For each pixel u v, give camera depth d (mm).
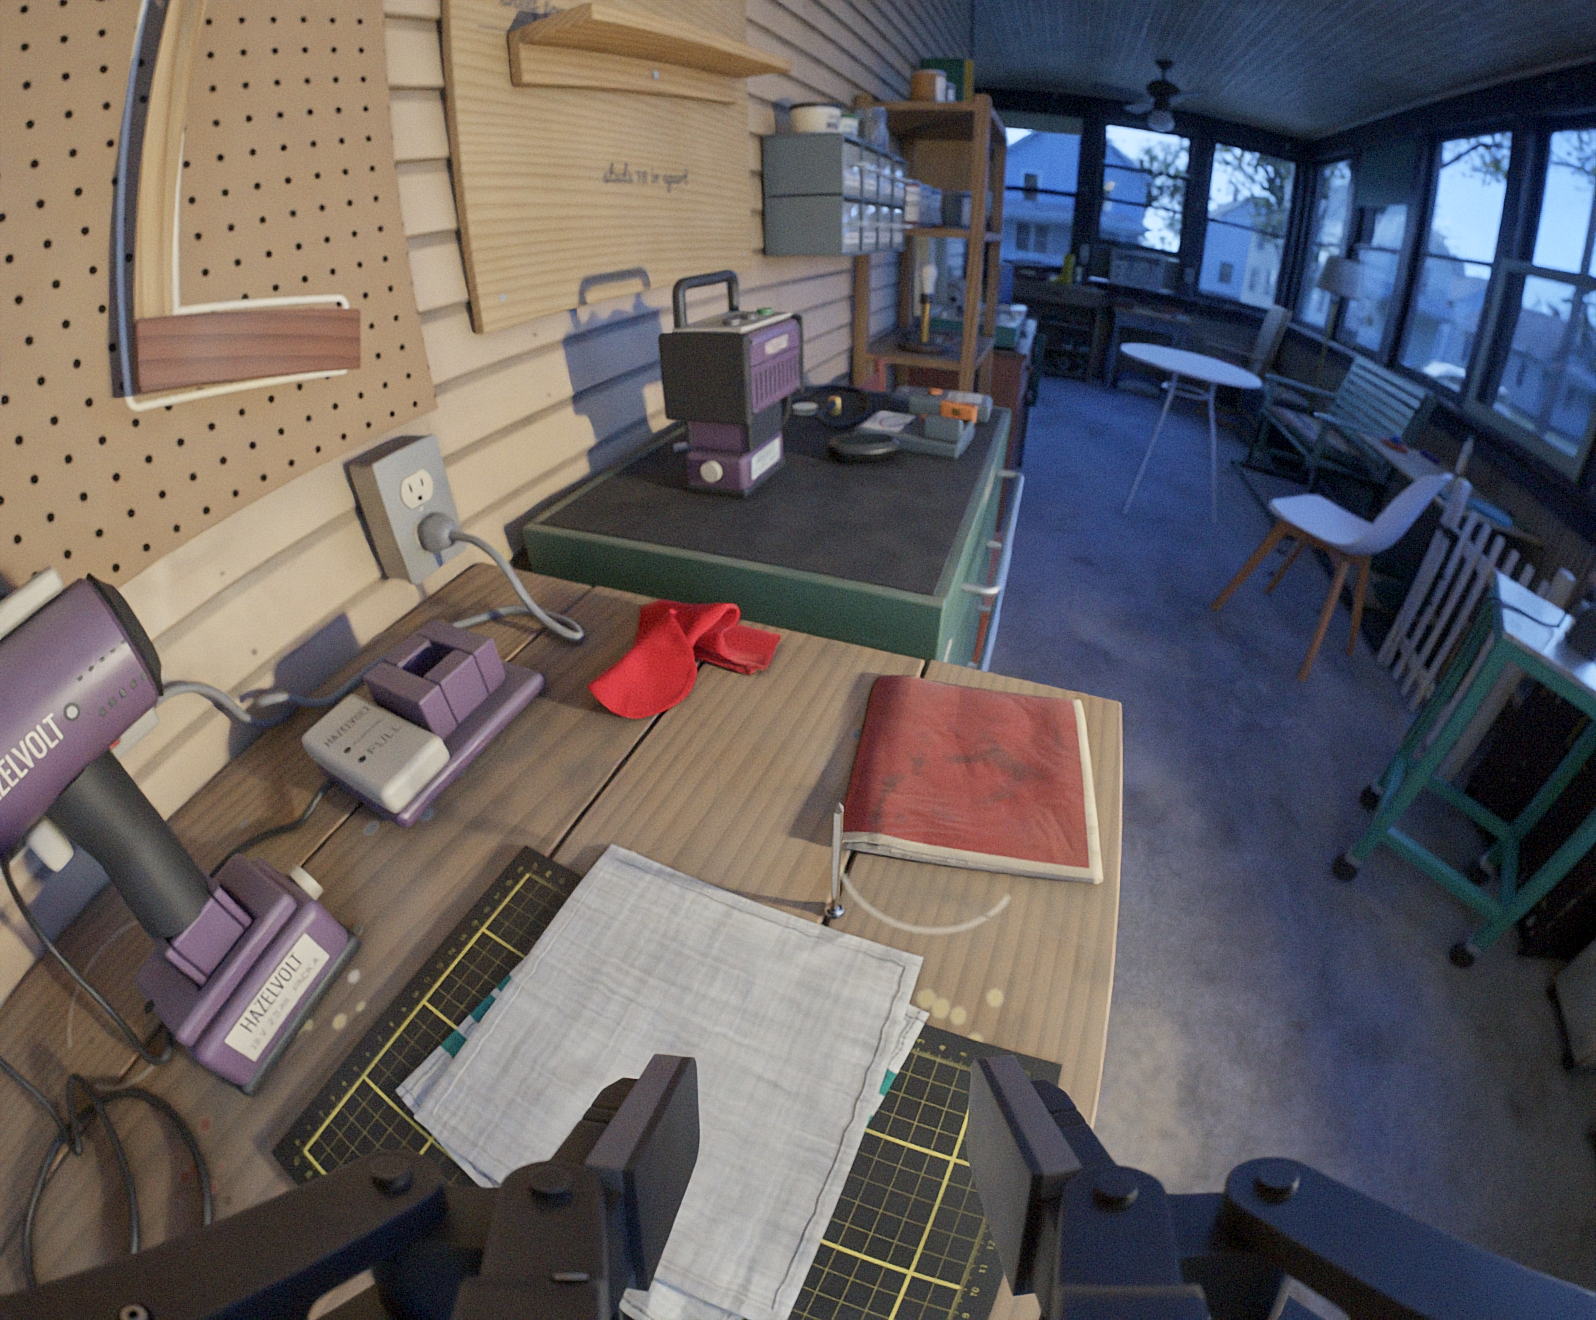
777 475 700
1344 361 3122
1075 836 322
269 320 272
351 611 469
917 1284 156
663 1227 64
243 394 305
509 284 519
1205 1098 836
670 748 391
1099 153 4118
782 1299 152
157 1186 127
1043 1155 59
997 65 3489
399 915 282
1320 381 3546
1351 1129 702
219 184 230
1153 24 2141
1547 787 846
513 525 643
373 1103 196
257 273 284
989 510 831
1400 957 959
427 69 349
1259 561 1918
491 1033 233
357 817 333
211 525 307
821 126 863
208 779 345
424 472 459
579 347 671
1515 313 1488
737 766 380
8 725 99
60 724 119
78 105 118
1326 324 3403
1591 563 1100
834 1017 249
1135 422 4110
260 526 366
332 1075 202
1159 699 1732
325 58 251
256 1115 176
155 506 263
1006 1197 63
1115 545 2522
